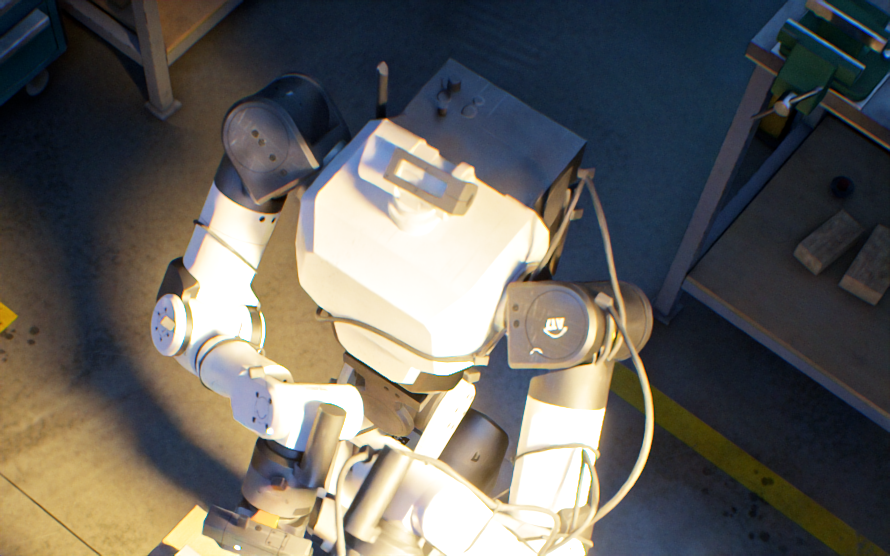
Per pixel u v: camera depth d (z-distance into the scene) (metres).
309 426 1.561
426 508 1.345
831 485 2.982
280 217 3.163
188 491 2.909
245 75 3.303
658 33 3.405
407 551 1.375
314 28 3.363
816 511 2.957
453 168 1.443
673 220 3.209
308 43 3.346
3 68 3.004
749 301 2.917
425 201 1.427
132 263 3.102
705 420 3.025
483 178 1.563
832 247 2.922
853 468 2.999
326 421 1.527
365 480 1.351
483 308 1.525
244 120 1.568
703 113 3.324
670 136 3.295
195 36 3.146
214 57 3.318
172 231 3.137
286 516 1.609
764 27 2.280
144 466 2.925
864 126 2.245
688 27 3.416
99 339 3.029
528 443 1.568
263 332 1.771
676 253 2.902
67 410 2.964
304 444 1.572
